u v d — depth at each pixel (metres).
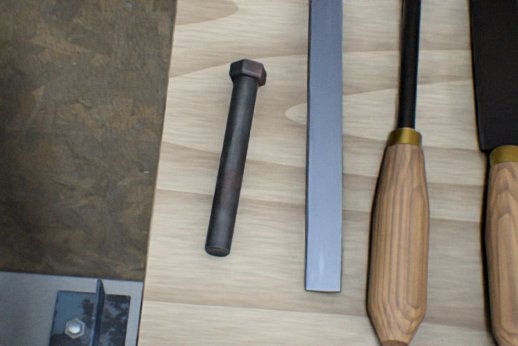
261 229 0.523
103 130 1.065
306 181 0.531
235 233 0.522
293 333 0.502
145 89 0.986
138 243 1.329
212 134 0.543
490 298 0.497
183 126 0.545
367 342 0.502
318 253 0.507
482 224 0.528
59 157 1.127
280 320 0.504
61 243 1.346
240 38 0.567
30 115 1.047
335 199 0.516
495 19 0.567
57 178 1.174
